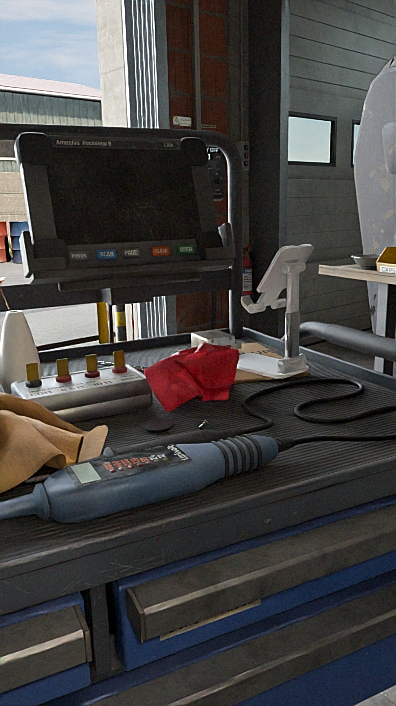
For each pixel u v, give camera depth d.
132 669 0.423
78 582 0.368
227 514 0.409
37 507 0.388
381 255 1.657
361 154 2.018
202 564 0.413
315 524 0.458
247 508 0.416
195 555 0.405
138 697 0.401
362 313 4.809
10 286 0.771
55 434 0.451
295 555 0.421
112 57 3.346
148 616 0.368
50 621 0.360
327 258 4.438
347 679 0.513
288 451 0.502
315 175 4.241
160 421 0.567
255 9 3.751
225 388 0.636
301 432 0.544
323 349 4.316
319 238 4.331
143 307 3.626
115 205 0.735
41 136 0.704
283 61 3.688
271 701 0.476
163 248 0.753
